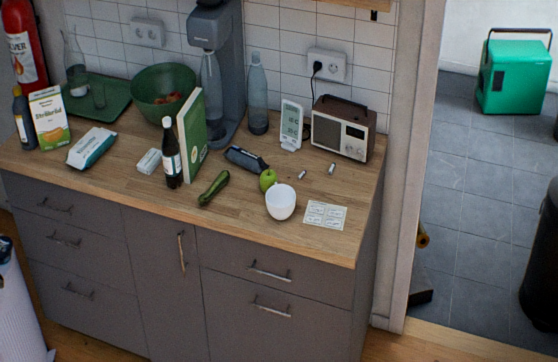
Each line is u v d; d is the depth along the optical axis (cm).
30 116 223.1
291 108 218.8
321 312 205.7
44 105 218.9
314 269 196.7
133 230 220.1
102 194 213.1
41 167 220.9
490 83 389.4
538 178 355.9
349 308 199.9
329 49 220.4
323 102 218.8
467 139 384.4
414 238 249.0
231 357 237.5
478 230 326.7
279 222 197.5
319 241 191.0
